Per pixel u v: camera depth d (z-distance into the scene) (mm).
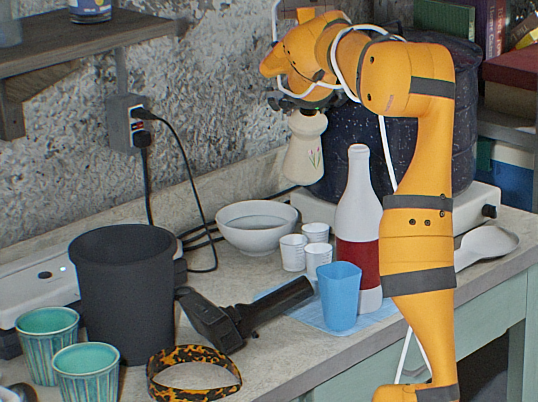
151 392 1954
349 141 2354
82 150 2339
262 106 2674
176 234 2520
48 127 2265
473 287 2358
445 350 1601
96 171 2378
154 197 2451
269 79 2663
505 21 2904
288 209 2478
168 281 2030
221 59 2542
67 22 2102
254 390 1985
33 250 2260
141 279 1982
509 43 2941
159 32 2102
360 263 2172
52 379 1977
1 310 2017
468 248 2446
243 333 2092
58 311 2011
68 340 1960
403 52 1589
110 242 2094
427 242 1591
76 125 2313
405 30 2507
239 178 2618
